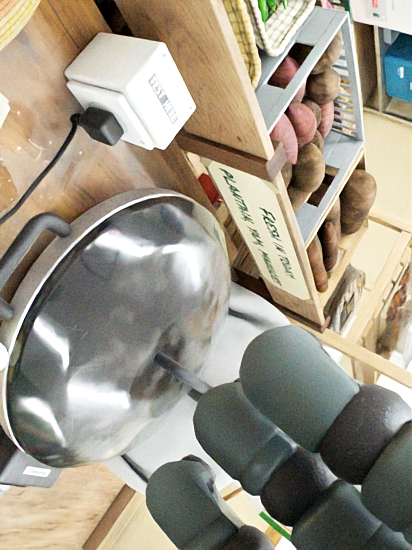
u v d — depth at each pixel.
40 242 0.581
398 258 1.380
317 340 0.076
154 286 0.576
